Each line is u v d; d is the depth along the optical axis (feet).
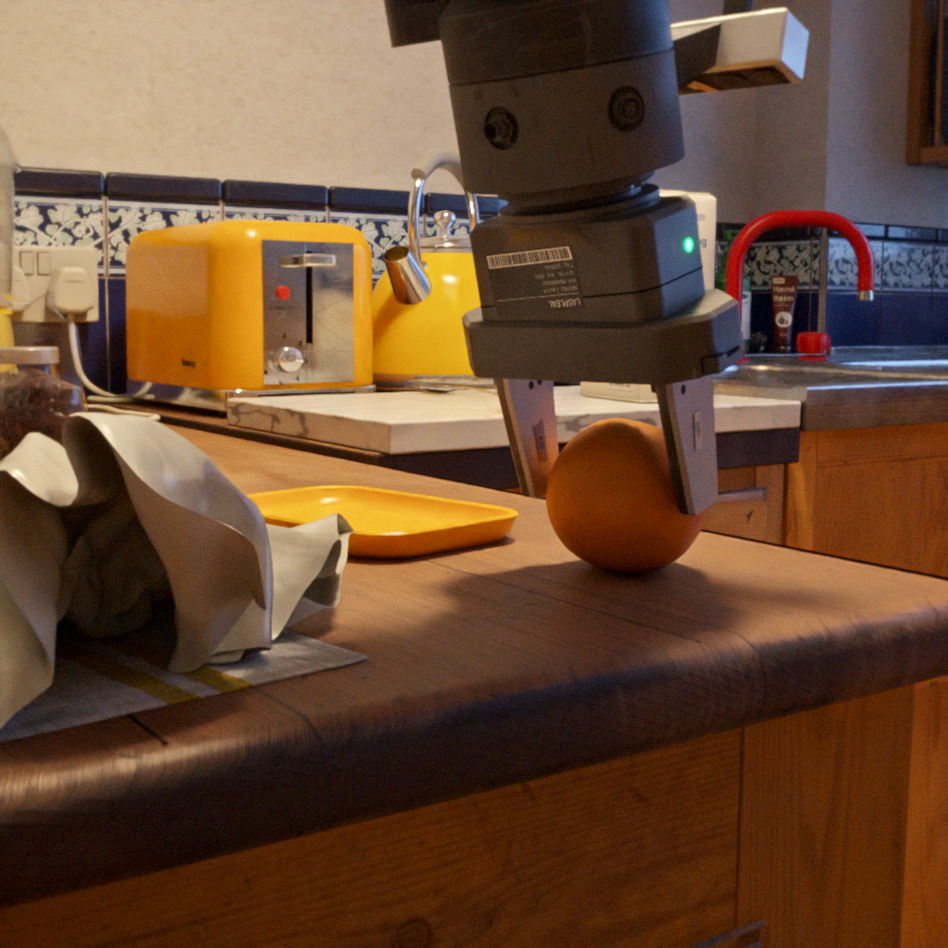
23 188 4.862
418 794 1.234
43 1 4.878
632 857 1.533
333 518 1.632
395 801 1.220
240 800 1.119
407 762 1.215
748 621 1.577
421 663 1.381
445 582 1.793
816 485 4.262
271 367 4.235
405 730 1.223
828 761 1.720
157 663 1.361
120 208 5.101
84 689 1.264
